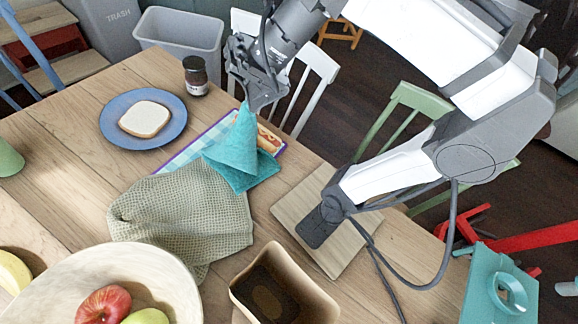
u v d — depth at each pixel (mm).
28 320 378
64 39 1363
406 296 564
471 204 1692
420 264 610
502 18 230
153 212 535
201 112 712
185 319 425
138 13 1503
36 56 779
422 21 228
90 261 424
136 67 750
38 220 501
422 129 1890
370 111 1967
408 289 573
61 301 411
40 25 1271
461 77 232
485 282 531
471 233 1472
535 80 207
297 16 298
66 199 527
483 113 238
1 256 432
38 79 1314
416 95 805
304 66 2089
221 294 495
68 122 617
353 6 247
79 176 556
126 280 454
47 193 526
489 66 214
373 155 1741
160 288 456
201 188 555
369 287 558
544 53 233
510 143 230
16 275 422
